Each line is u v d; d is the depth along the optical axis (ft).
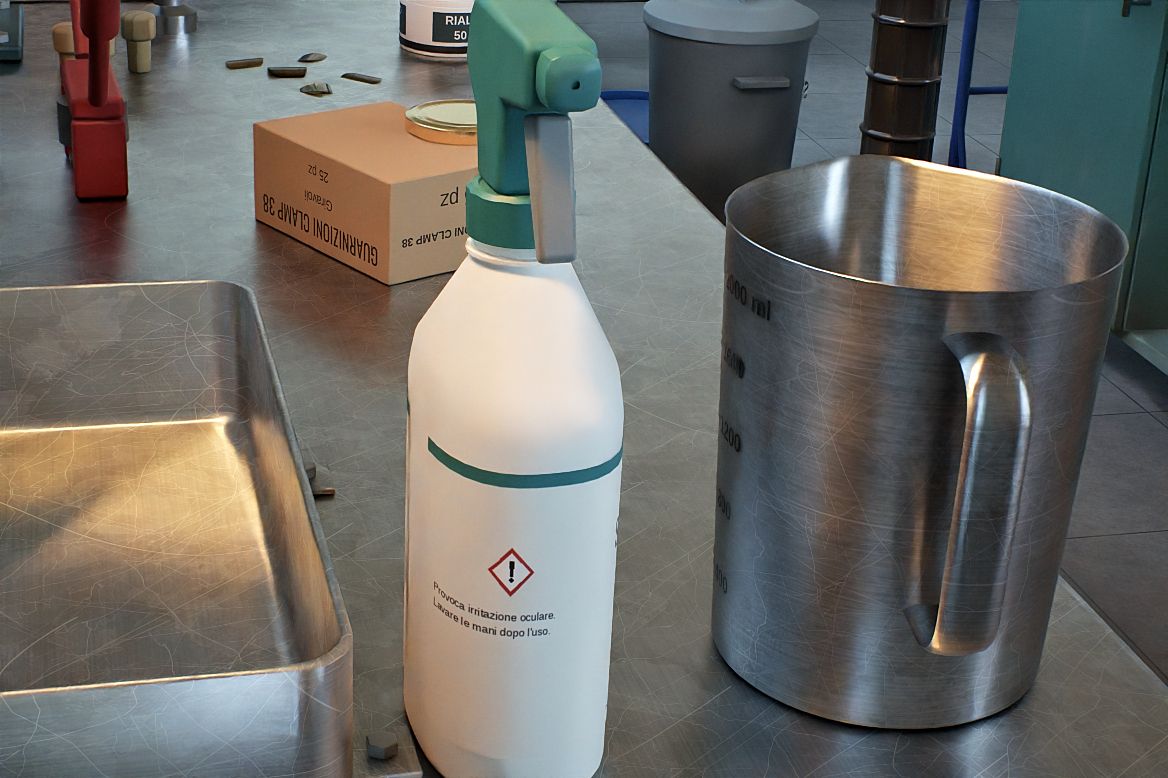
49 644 2.410
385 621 2.541
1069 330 2.182
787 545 2.311
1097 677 2.496
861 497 2.235
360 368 3.294
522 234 2.023
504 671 2.110
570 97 1.868
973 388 2.047
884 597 2.279
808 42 12.431
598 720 2.196
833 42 18.536
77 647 2.407
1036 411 2.207
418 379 2.121
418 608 2.205
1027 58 11.021
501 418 2.005
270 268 3.712
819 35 18.772
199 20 5.495
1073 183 10.595
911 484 2.214
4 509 2.728
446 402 2.047
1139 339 10.216
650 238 3.973
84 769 1.943
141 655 2.397
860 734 2.351
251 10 5.635
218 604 2.518
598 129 4.680
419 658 2.222
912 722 2.351
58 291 2.885
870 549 2.258
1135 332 10.284
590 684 2.158
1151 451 10.365
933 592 2.274
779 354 2.233
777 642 2.370
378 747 2.232
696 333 3.510
